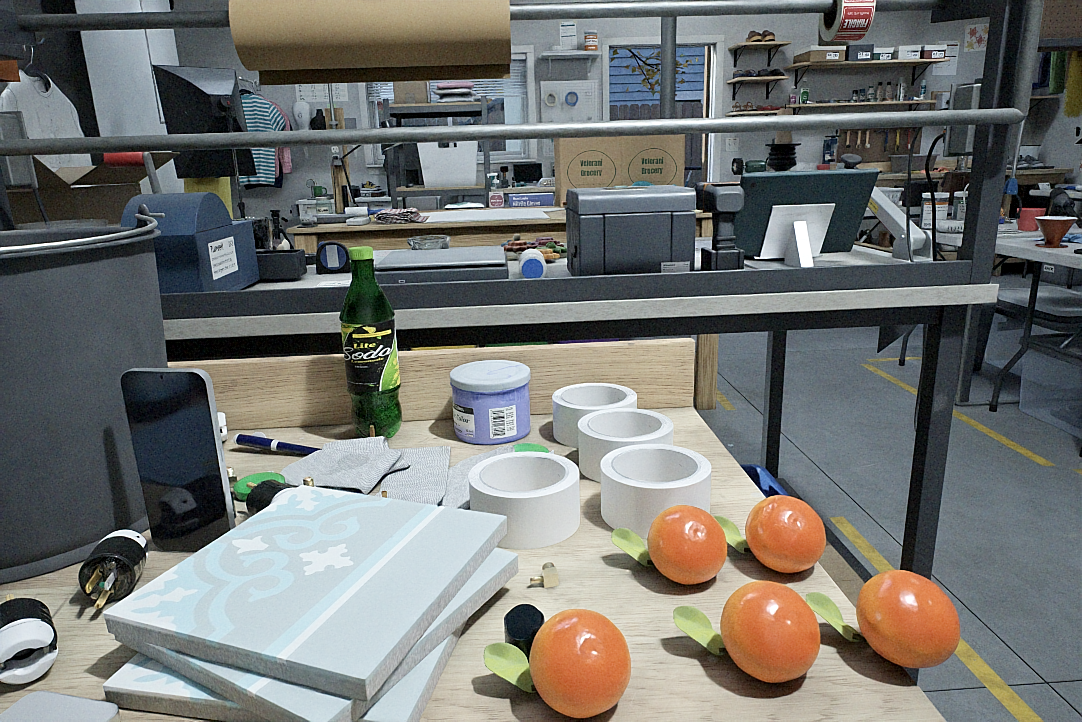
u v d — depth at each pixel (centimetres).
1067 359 283.8
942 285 119.1
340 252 154.0
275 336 118.1
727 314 117.8
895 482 252.9
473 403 84.2
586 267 123.9
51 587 59.0
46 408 57.9
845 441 289.8
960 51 641.1
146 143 101.5
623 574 58.1
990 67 111.9
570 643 42.2
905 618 44.6
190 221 115.1
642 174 369.1
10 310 54.7
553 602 54.8
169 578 50.8
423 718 43.8
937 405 127.7
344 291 113.4
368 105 628.1
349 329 83.0
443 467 78.4
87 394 60.2
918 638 44.1
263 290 112.7
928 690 155.9
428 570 50.7
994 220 116.7
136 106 476.2
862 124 106.9
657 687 45.7
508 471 69.5
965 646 169.1
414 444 86.4
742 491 71.7
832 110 648.1
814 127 106.8
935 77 645.8
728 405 335.4
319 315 113.8
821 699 44.2
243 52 116.8
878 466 266.1
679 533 54.8
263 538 55.9
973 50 641.4
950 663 163.7
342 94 619.8
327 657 42.1
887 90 639.8
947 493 243.7
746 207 136.3
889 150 658.2
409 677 45.0
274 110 581.0
